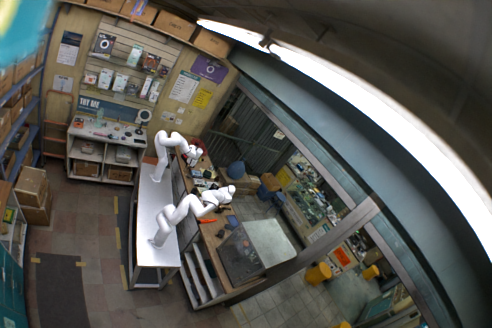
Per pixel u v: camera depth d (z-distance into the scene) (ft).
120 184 7.925
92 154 6.358
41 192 3.789
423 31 0.619
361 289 12.194
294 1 1.508
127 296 4.667
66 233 4.636
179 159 7.481
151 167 6.521
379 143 2.962
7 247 1.853
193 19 5.589
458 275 1.419
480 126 0.677
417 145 0.903
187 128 9.098
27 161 4.163
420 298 2.275
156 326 4.421
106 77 4.944
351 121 3.415
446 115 1.103
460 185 0.650
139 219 4.714
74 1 2.476
